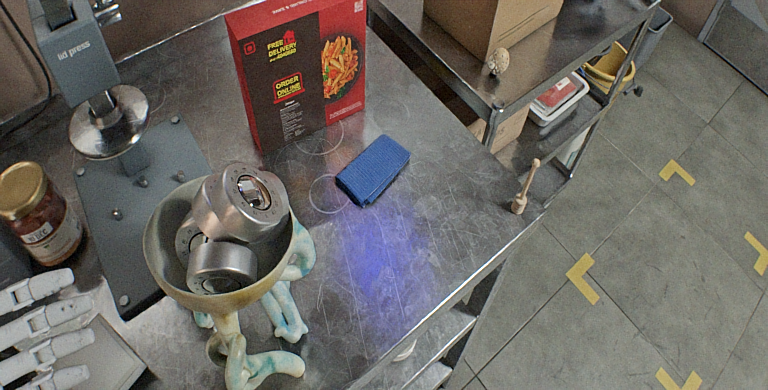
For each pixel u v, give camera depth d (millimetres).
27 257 629
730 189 1974
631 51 1299
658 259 1750
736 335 1587
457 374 1470
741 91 2372
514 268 1692
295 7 658
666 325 1599
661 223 1845
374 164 772
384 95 880
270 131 754
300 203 734
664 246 1785
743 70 2437
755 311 1644
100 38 449
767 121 2256
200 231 461
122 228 674
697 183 1979
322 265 677
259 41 632
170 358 589
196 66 893
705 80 2391
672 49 2517
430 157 803
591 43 1066
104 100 506
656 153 2059
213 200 420
